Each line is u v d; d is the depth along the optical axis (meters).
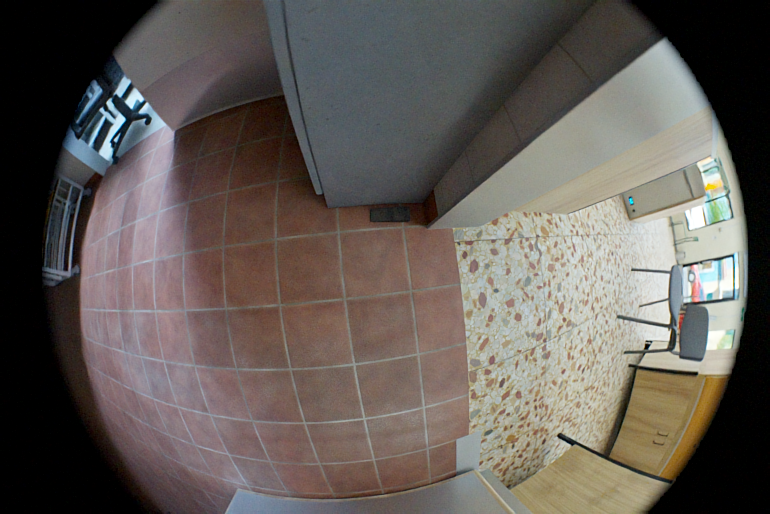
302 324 0.583
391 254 0.656
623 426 0.721
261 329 0.555
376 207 0.665
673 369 0.436
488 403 0.657
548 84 0.162
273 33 0.106
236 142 0.596
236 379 0.513
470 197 0.435
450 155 0.418
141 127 0.458
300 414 0.540
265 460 0.476
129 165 0.441
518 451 0.658
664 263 1.421
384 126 0.311
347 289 0.620
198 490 0.311
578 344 0.779
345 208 0.646
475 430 0.636
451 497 0.466
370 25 0.126
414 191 0.597
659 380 0.536
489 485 0.483
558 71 0.137
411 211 0.685
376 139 0.344
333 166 0.412
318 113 0.254
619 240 0.980
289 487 0.469
